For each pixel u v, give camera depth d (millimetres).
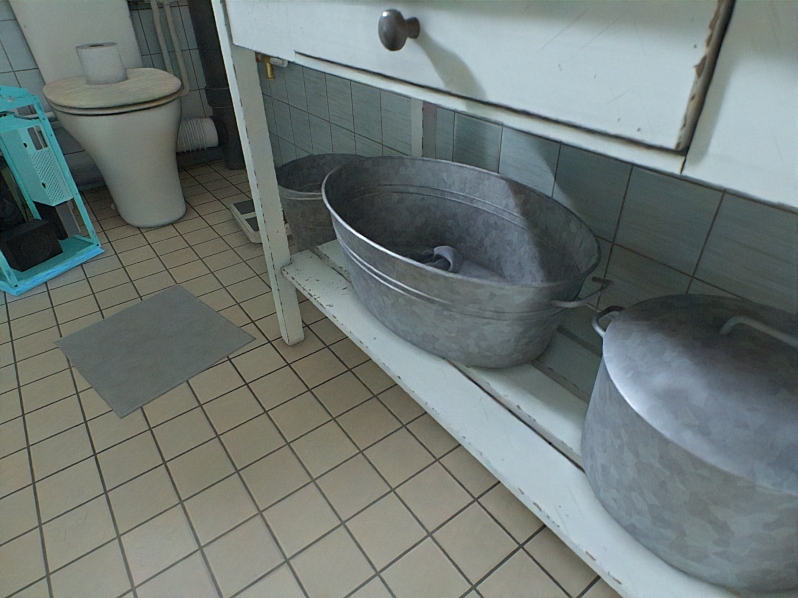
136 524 817
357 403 1021
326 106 1608
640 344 542
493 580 730
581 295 1035
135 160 1527
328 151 1709
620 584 520
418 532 792
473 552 764
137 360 1147
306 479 877
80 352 1175
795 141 256
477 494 844
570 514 584
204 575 747
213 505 841
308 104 1702
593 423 590
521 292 652
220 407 1022
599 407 569
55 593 732
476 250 1032
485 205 984
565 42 333
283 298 1098
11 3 1517
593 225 949
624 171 858
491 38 380
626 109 316
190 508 838
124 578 747
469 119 1112
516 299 663
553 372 781
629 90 310
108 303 1340
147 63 1924
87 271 1479
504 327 708
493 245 995
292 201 1276
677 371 497
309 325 1237
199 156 2141
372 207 1075
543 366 795
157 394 1056
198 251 1560
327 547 777
